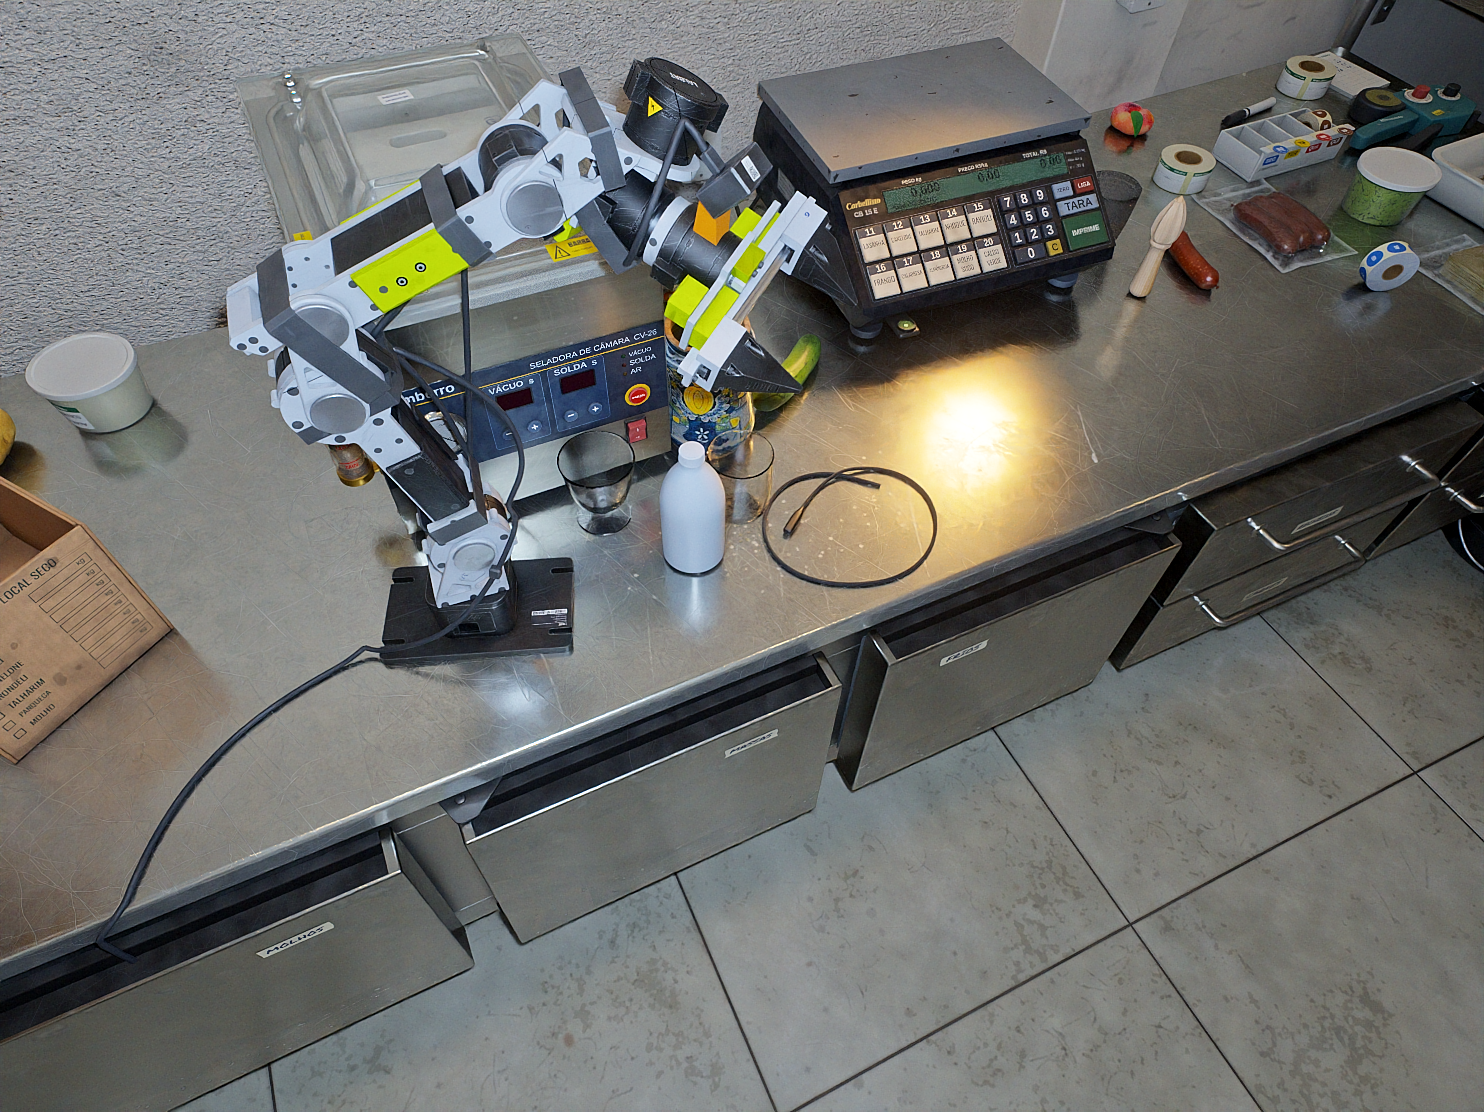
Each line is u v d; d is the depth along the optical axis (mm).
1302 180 1673
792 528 1155
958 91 1407
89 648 975
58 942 864
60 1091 981
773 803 1297
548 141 712
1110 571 1210
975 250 1333
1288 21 2012
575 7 1358
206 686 1015
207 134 1277
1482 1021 1502
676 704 1051
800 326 1406
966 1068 1437
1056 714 1806
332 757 968
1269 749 1774
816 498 1199
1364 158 1571
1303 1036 1479
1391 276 1467
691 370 709
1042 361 1370
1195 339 1406
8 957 851
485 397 866
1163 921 1577
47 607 915
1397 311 1454
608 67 1441
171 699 1005
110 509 1159
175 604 1078
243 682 1019
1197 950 1551
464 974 1499
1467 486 1621
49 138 1208
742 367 716
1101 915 1579
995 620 1160
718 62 1513
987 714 1421
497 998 1479
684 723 1080
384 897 981
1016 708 1462
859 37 1591
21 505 969
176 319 1442
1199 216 1601
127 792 942
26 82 1158
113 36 1160
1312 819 1693
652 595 1101
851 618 1090
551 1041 1445
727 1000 1485
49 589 909
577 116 677
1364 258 1468
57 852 905
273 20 1215
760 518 1176
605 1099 1400
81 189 1263
